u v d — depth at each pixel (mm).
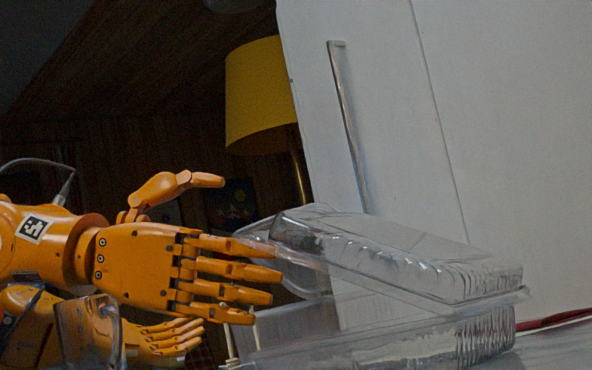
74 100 5699
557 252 1314
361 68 1669
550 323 951
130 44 4891
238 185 6634
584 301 1280
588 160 1253
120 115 6272
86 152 6103
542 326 938
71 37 4525
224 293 774
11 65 4833
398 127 1594
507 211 1391
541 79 1311
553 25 1284
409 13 1544
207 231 6424
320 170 1812
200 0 4473
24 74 5018
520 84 1346
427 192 1544
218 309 773
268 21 4980
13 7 4091
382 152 1638
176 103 6258
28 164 5876
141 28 4686
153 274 790
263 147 2702
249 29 5046
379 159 1648
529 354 668
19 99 5365
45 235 804
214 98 6332
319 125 1801
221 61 5530
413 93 1552
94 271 812
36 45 4617
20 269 808
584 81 1247
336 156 1761
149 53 5101
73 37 4530
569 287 1301
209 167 6561
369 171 1676
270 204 6749
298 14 1830
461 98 1454
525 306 1376
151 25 4672
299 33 1833
